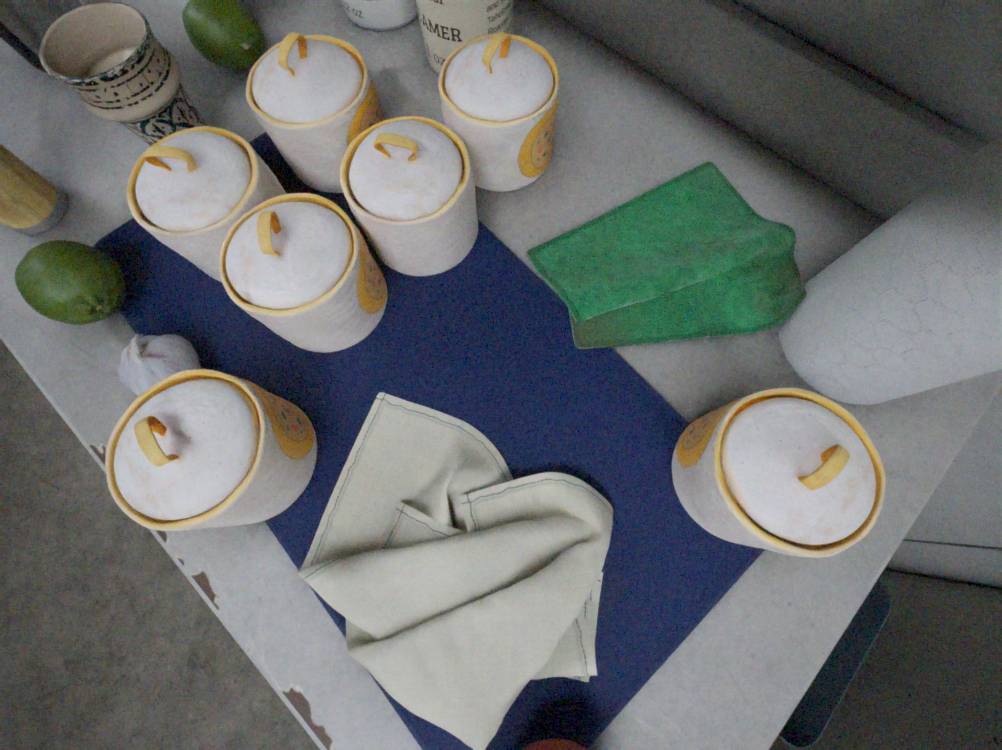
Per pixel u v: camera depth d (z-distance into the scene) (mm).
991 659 628
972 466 558
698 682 297
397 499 330
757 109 402
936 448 338
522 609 283
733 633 305
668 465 334
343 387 357
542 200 410
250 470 264
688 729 289
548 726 288
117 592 1166
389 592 291
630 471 333
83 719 1085
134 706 1091
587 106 441
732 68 391
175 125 380
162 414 265
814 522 243
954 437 340
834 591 311
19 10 406
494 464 331
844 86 344
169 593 1163
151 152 299
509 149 362
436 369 360
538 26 474
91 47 355
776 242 367
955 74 313
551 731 287
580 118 437
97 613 1153
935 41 308
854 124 357
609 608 307
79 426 356
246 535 329
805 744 675
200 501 255
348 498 330
